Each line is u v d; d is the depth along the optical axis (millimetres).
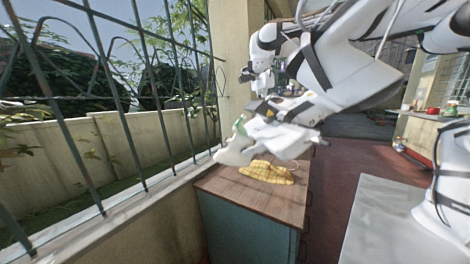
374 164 1781
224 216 567
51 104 315
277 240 454
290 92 1646
